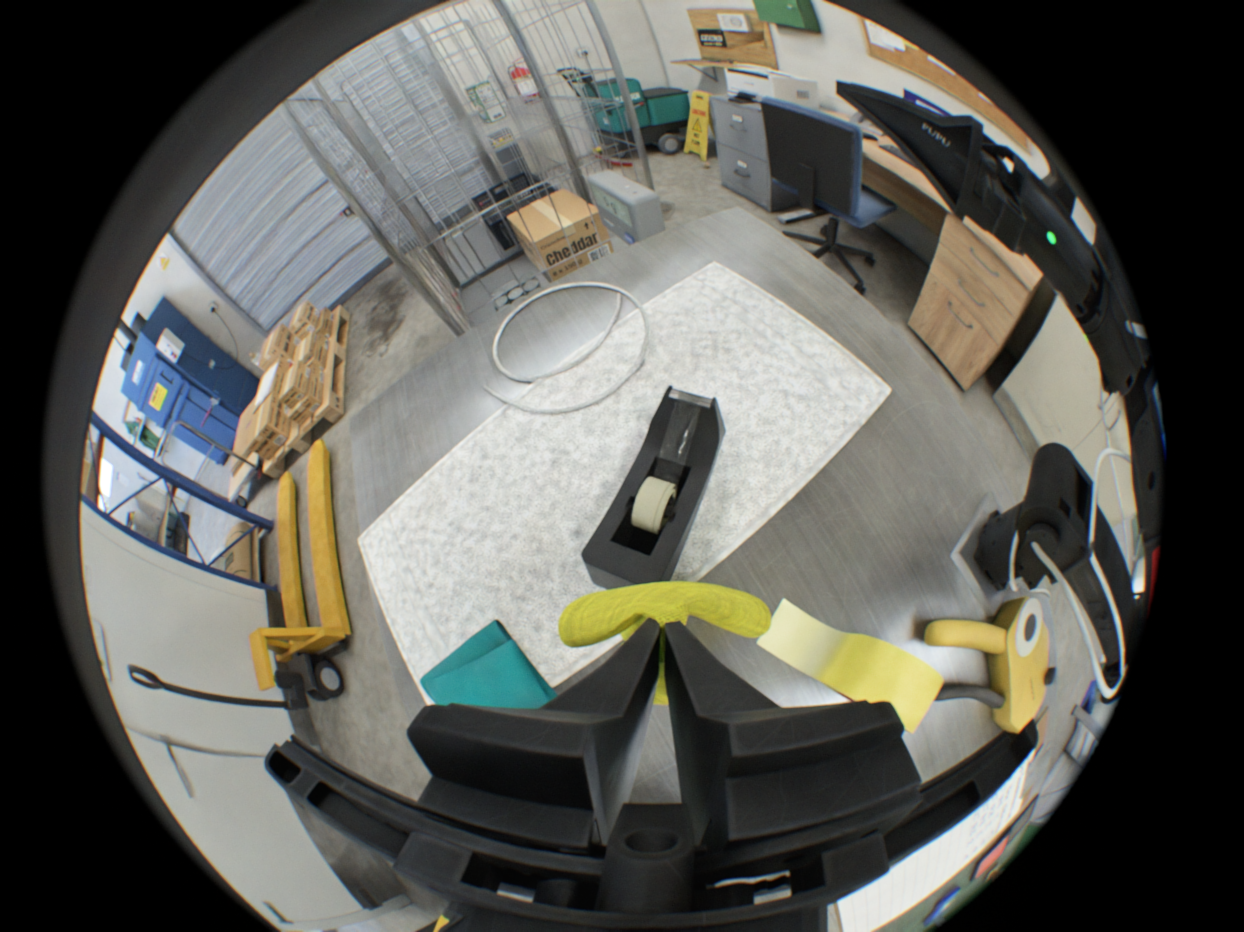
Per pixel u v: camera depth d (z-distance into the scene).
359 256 2.336
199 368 1.711
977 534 0.205
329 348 2.045
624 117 1.849
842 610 0.239
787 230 1.593
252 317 2.064
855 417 0.286
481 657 0.274
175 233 0.727
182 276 1.149
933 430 0.262
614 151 2.443
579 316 0.411
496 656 0.269
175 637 0.647
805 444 0.291
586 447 0.341
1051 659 0.111
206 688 0.693
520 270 1.629
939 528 0.233
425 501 0.366
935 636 0.182
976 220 0.056
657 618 0.107
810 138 0.756
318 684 1.121
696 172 2.011
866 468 0.272
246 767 0.603
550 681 0.273
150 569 0.630
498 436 0.371
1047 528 0.097
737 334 0.346
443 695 0.262
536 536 0.322
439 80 1.310
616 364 0.367
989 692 0.135
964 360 0.945
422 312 2.050
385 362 1.962
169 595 0.716
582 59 1.566
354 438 0.446
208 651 0.833
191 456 2.495
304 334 1.990
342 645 1.284
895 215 1.291
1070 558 0.076
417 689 0.298
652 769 0.230
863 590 0.239
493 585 0.315
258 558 1.598
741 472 0.297
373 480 0.405
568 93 1.874
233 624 1.094
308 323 1.945
